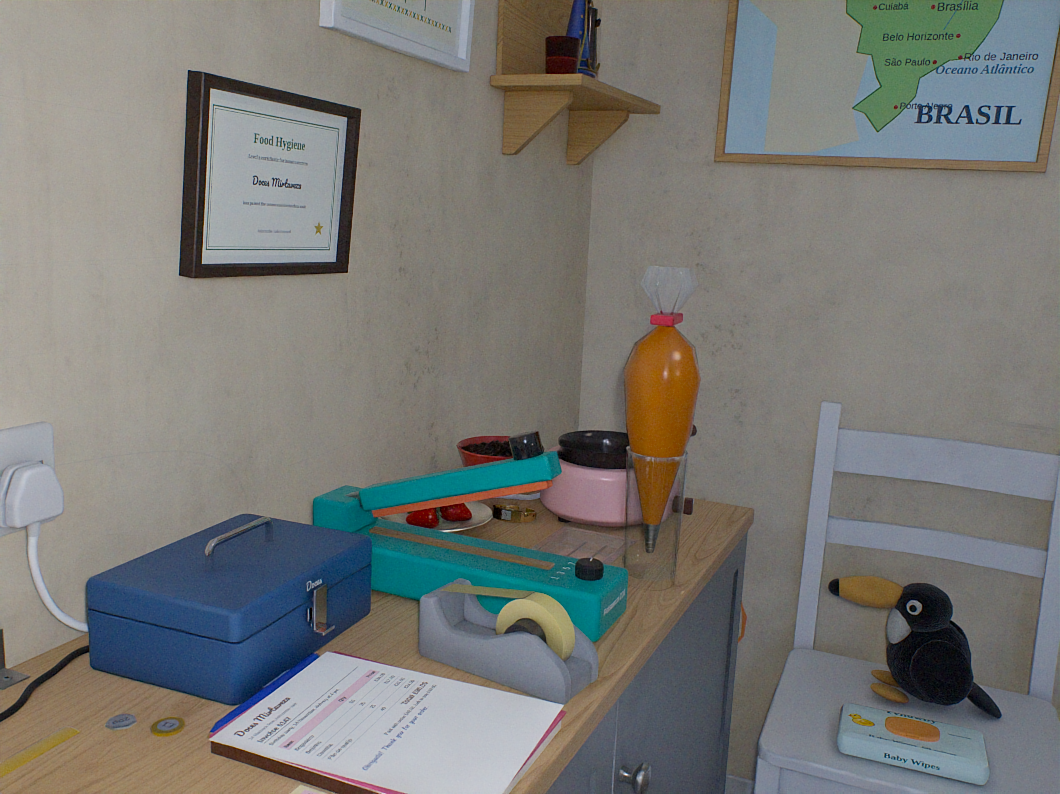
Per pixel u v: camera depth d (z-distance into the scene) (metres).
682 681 1.081
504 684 0.788
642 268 1.847
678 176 1.790
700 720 1.197
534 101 1.464
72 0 0.786
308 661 0.798
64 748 0.678
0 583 0.789
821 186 1.689
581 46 1.530
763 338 1.772
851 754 1.352
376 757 0.656
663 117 1.785
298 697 0.731
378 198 1.210
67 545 0.844
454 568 0.916
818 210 1.697
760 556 1.839
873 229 1.665
